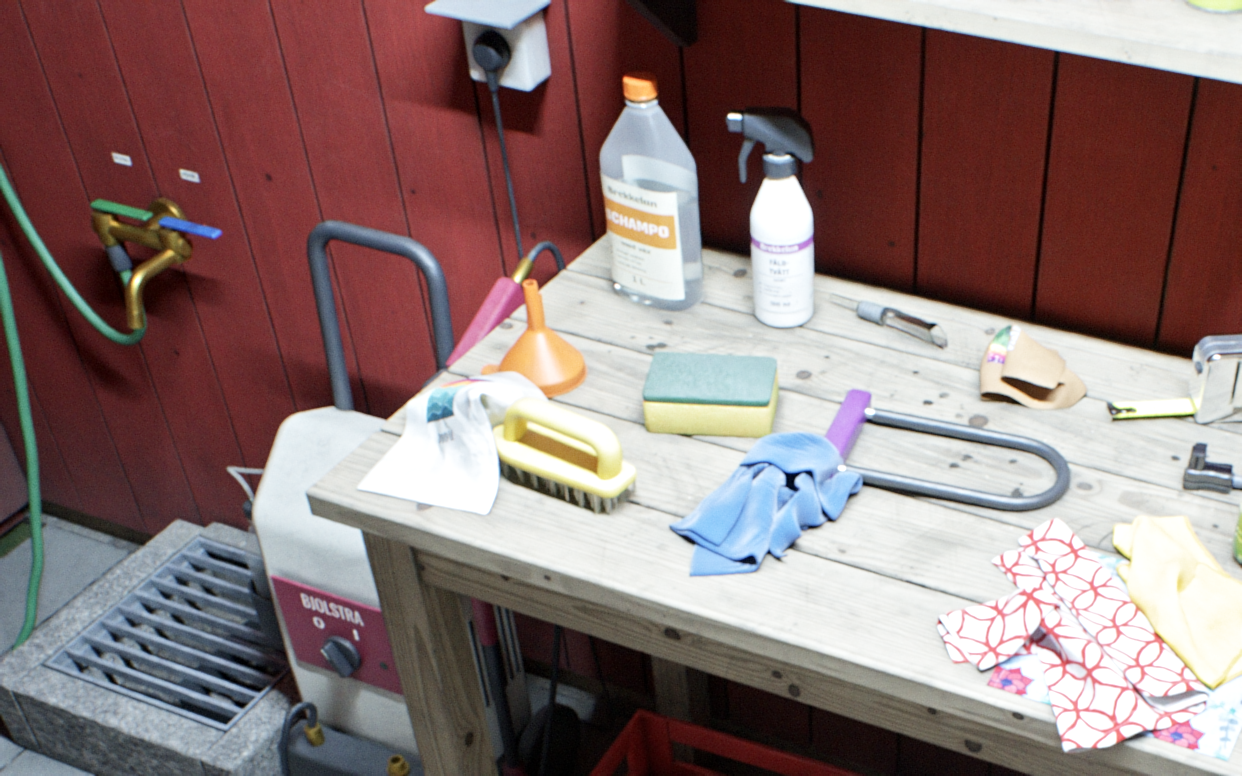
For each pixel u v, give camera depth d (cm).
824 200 182.0
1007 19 138.1
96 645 250.4
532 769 236.8
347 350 230.8
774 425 164.1
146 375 253.8
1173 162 162.3
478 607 208.5
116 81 215.1
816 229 185.0
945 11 139.9
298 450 205.4
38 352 261.5
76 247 240.6
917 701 138.8
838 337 176.5
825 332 177.6
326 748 225.3
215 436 256.7
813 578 146.5
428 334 222.0
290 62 200.8
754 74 175.3
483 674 224.8
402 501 154.1
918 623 142.2
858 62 169.4
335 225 194.9
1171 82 157.2
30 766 249.8
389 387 232.3
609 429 149.5
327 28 195.0
